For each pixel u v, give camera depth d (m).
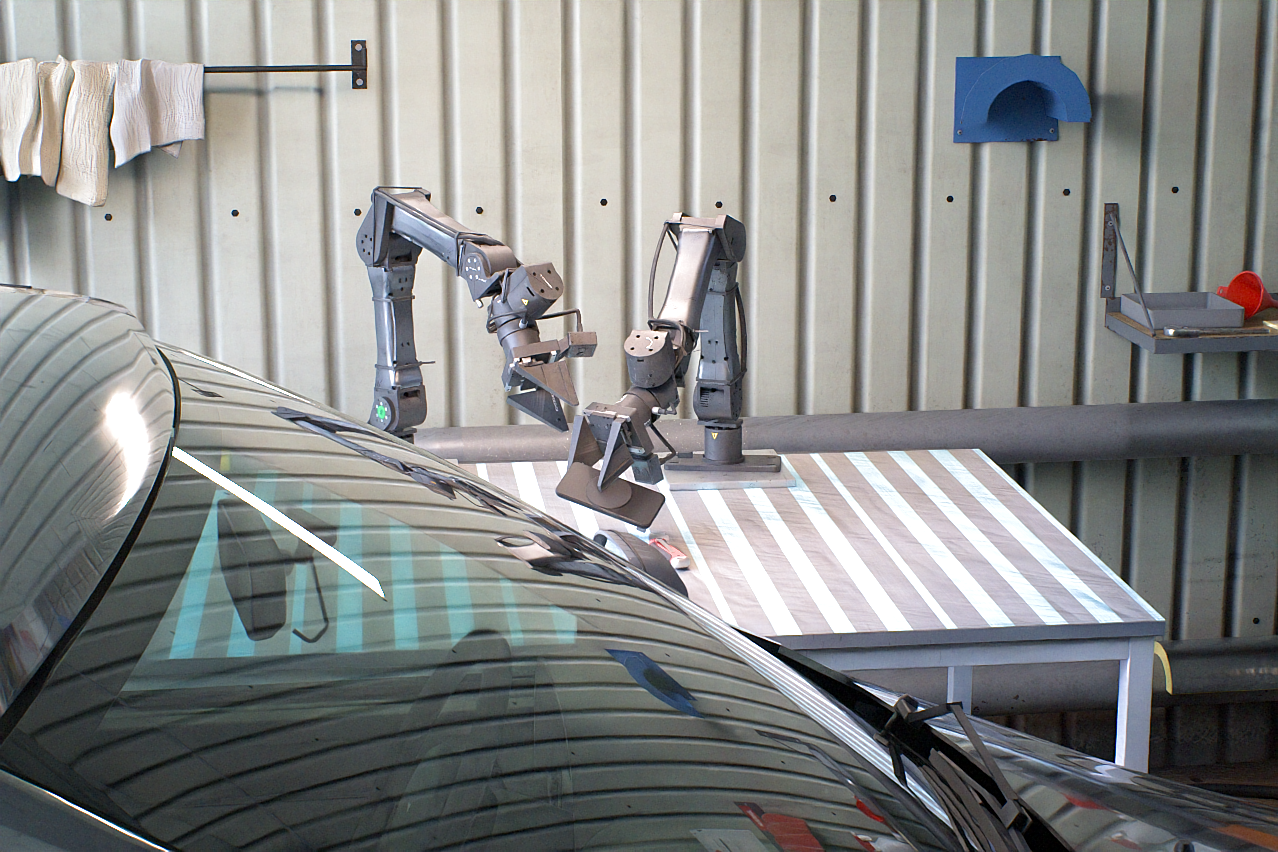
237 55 4.293
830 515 3.530
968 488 3.686
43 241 4.317
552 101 4.399
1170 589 4.823
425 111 4.369
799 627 3.002
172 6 4.256
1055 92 4.419
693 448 4.427
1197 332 4.405
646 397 3.394
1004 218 4.586
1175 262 4.661
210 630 2.993
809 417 4.492
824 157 4.504
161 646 2.930
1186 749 4.913
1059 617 3.042
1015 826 1.936
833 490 3.674
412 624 3.016
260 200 4.367
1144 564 4.801
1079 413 4.555
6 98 4.141
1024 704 4.655
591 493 3.337
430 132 4.379
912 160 4.532
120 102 4.160
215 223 4.358
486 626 3.008
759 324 4.561
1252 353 4.735
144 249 4.360
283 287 4.404
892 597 3.127
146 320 4.391
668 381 3.420
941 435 4.499
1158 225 4.638
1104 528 4.768
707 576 3.222
